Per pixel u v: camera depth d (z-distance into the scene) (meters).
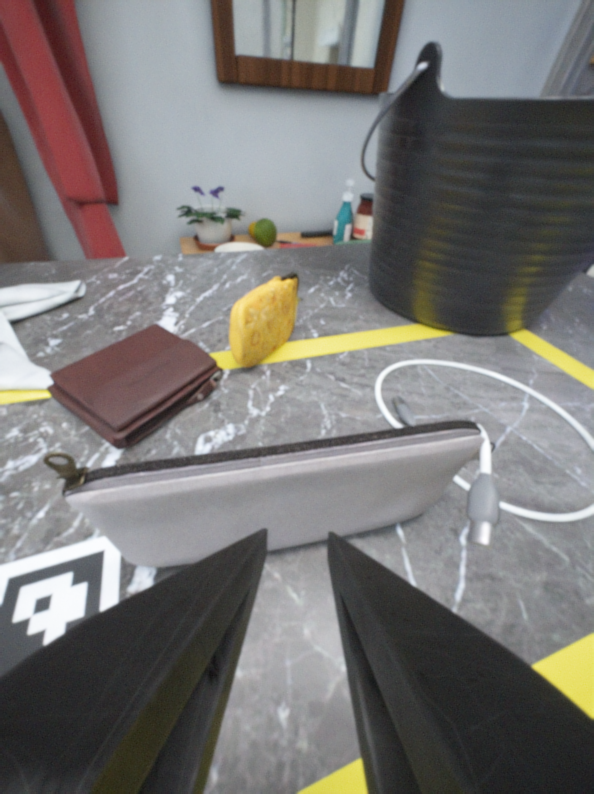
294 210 1.032
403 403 0.302
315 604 0.186
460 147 0.284
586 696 0.163
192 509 0.148
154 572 0.194
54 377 0.264
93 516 0.137
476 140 0.275
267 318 0.312
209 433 0.276
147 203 0.900
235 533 0.172
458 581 0.199
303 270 0.555
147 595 0.057
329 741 0.147
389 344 0.395
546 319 0.464
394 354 0.379
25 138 0.746
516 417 0.310
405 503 0.195
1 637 0.169
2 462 0.245
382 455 0.149
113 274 0.503
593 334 0.438
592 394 0.342
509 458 0.273
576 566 0.210
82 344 0.362
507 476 0.259
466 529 0.224
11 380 0.296
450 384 0.343
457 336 0.417
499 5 0.848
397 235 0.380
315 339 0.394
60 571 0.192
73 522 0.214
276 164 0.931
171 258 0.564
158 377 0.278
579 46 0.529
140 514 0.140
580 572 0.207
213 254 0.588
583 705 0.161
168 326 0.400
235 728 0.149
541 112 0.245
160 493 0.132
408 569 0.203
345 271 0.561
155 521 0.149
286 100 0.842
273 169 0.937
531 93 1.017
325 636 0.175
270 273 0.538
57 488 0.232
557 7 0.890
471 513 0.150
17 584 0.186
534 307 0.387
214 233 0.861
